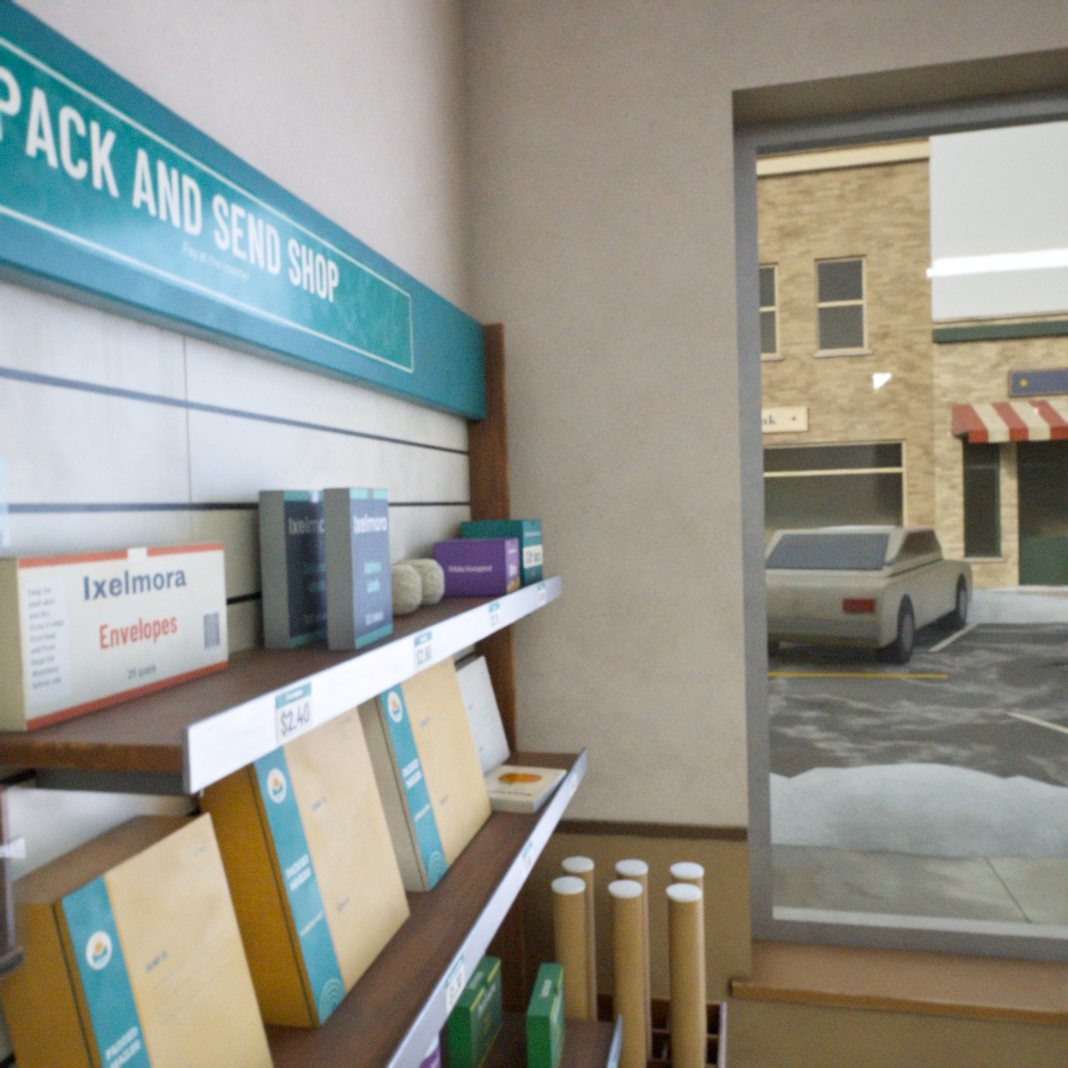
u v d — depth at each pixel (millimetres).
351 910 971
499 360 1825
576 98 1900
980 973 1883
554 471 1941
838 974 1896
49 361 723
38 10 747
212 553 847
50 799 713
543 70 1913
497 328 1823
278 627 977
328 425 1214
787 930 2047
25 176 648
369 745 1175
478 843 1330
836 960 1954
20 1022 637
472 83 1948
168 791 672
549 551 1950
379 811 1091
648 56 1864
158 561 770
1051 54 1723
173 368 882
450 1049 1328
